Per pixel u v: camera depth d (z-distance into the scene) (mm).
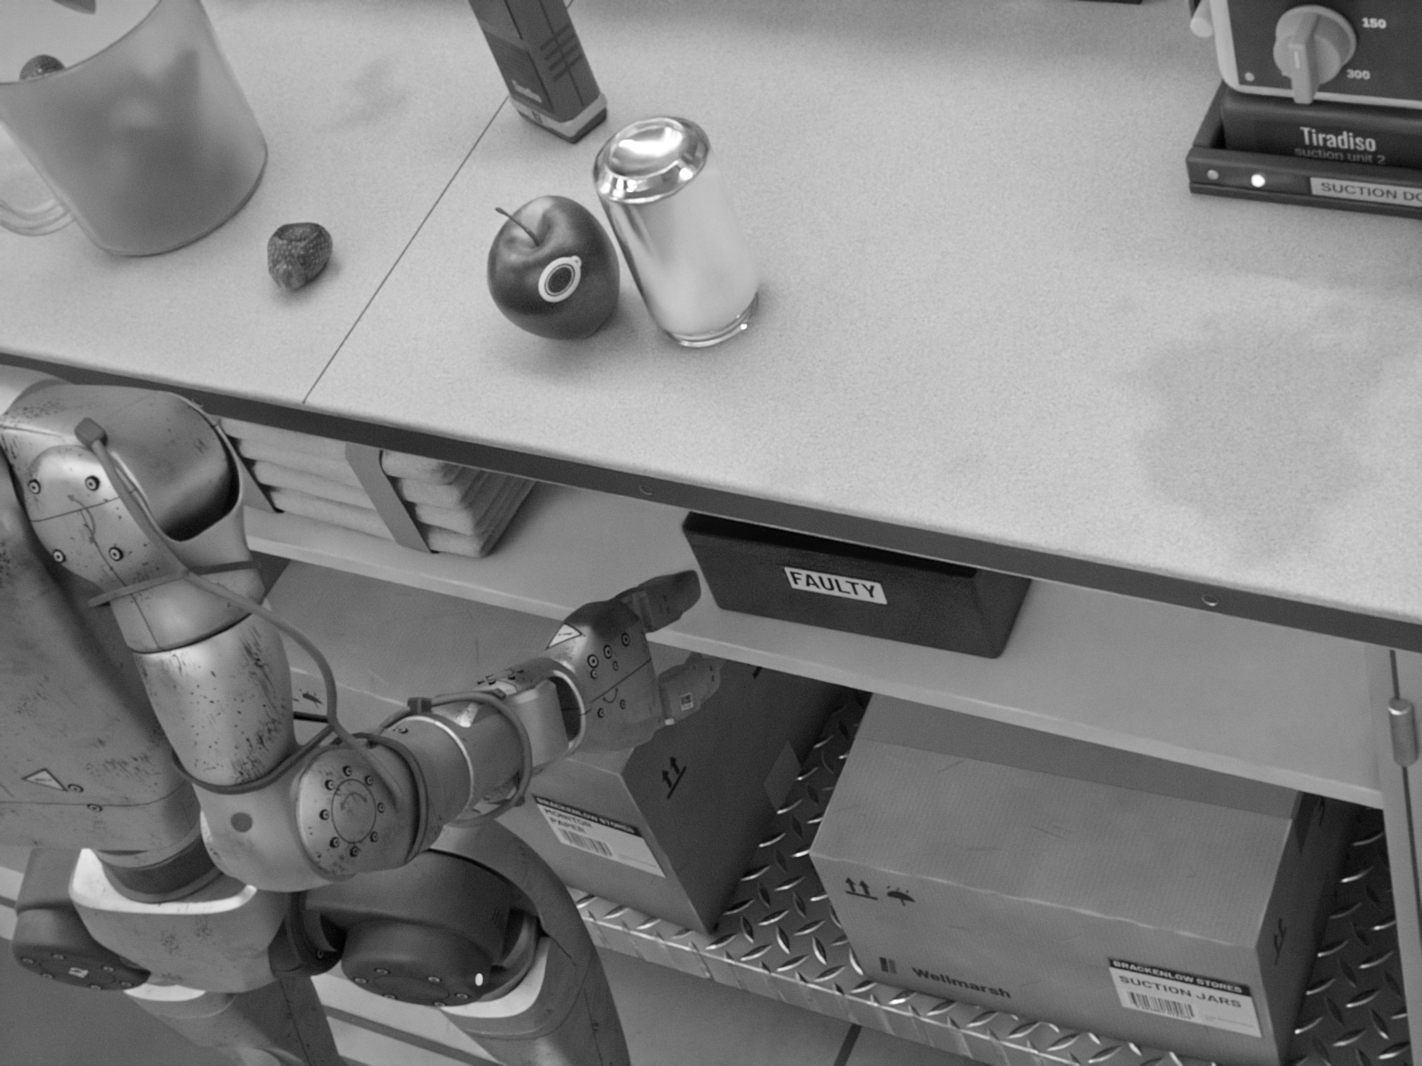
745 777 1971
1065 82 1374
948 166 1358
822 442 1254
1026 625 1622
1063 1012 1817
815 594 1634
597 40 1522
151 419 1081
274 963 1389
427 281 1423
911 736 1802
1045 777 1747
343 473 1781
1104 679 1577
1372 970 1800
